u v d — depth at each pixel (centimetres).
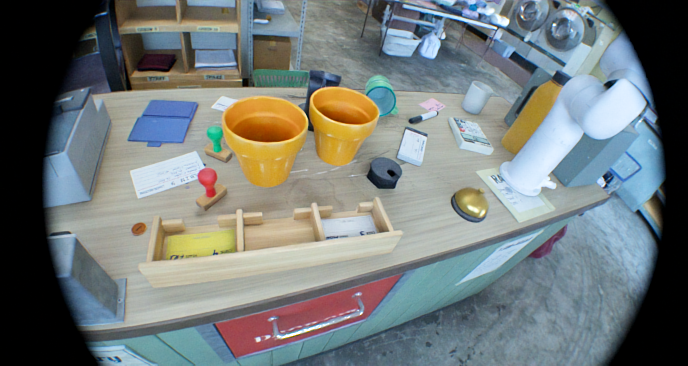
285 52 241.2
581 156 71.4
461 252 53.9
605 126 46.5
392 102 77.3
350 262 44.8
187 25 141.9
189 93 66.5
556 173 79.3
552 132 59.0
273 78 222.6
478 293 151.0
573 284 170.5
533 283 164.2
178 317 33.1
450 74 391.1
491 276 113.0
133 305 32.3
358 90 87.4
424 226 53.9
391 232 43.1
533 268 172.8
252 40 213.5
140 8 150.5
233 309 35.6
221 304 35.7
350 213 51.1
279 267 39.8
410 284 69.8
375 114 55.7
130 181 45.1
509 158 80.3
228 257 34.3
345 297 57.3
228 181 50.4
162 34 172.6
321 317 62.9
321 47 348.7
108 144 49.3
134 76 149.8
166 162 49.8
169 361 53.3
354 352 116.5
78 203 39.3
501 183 70.0
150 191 44.6
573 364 129.9
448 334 131.0
